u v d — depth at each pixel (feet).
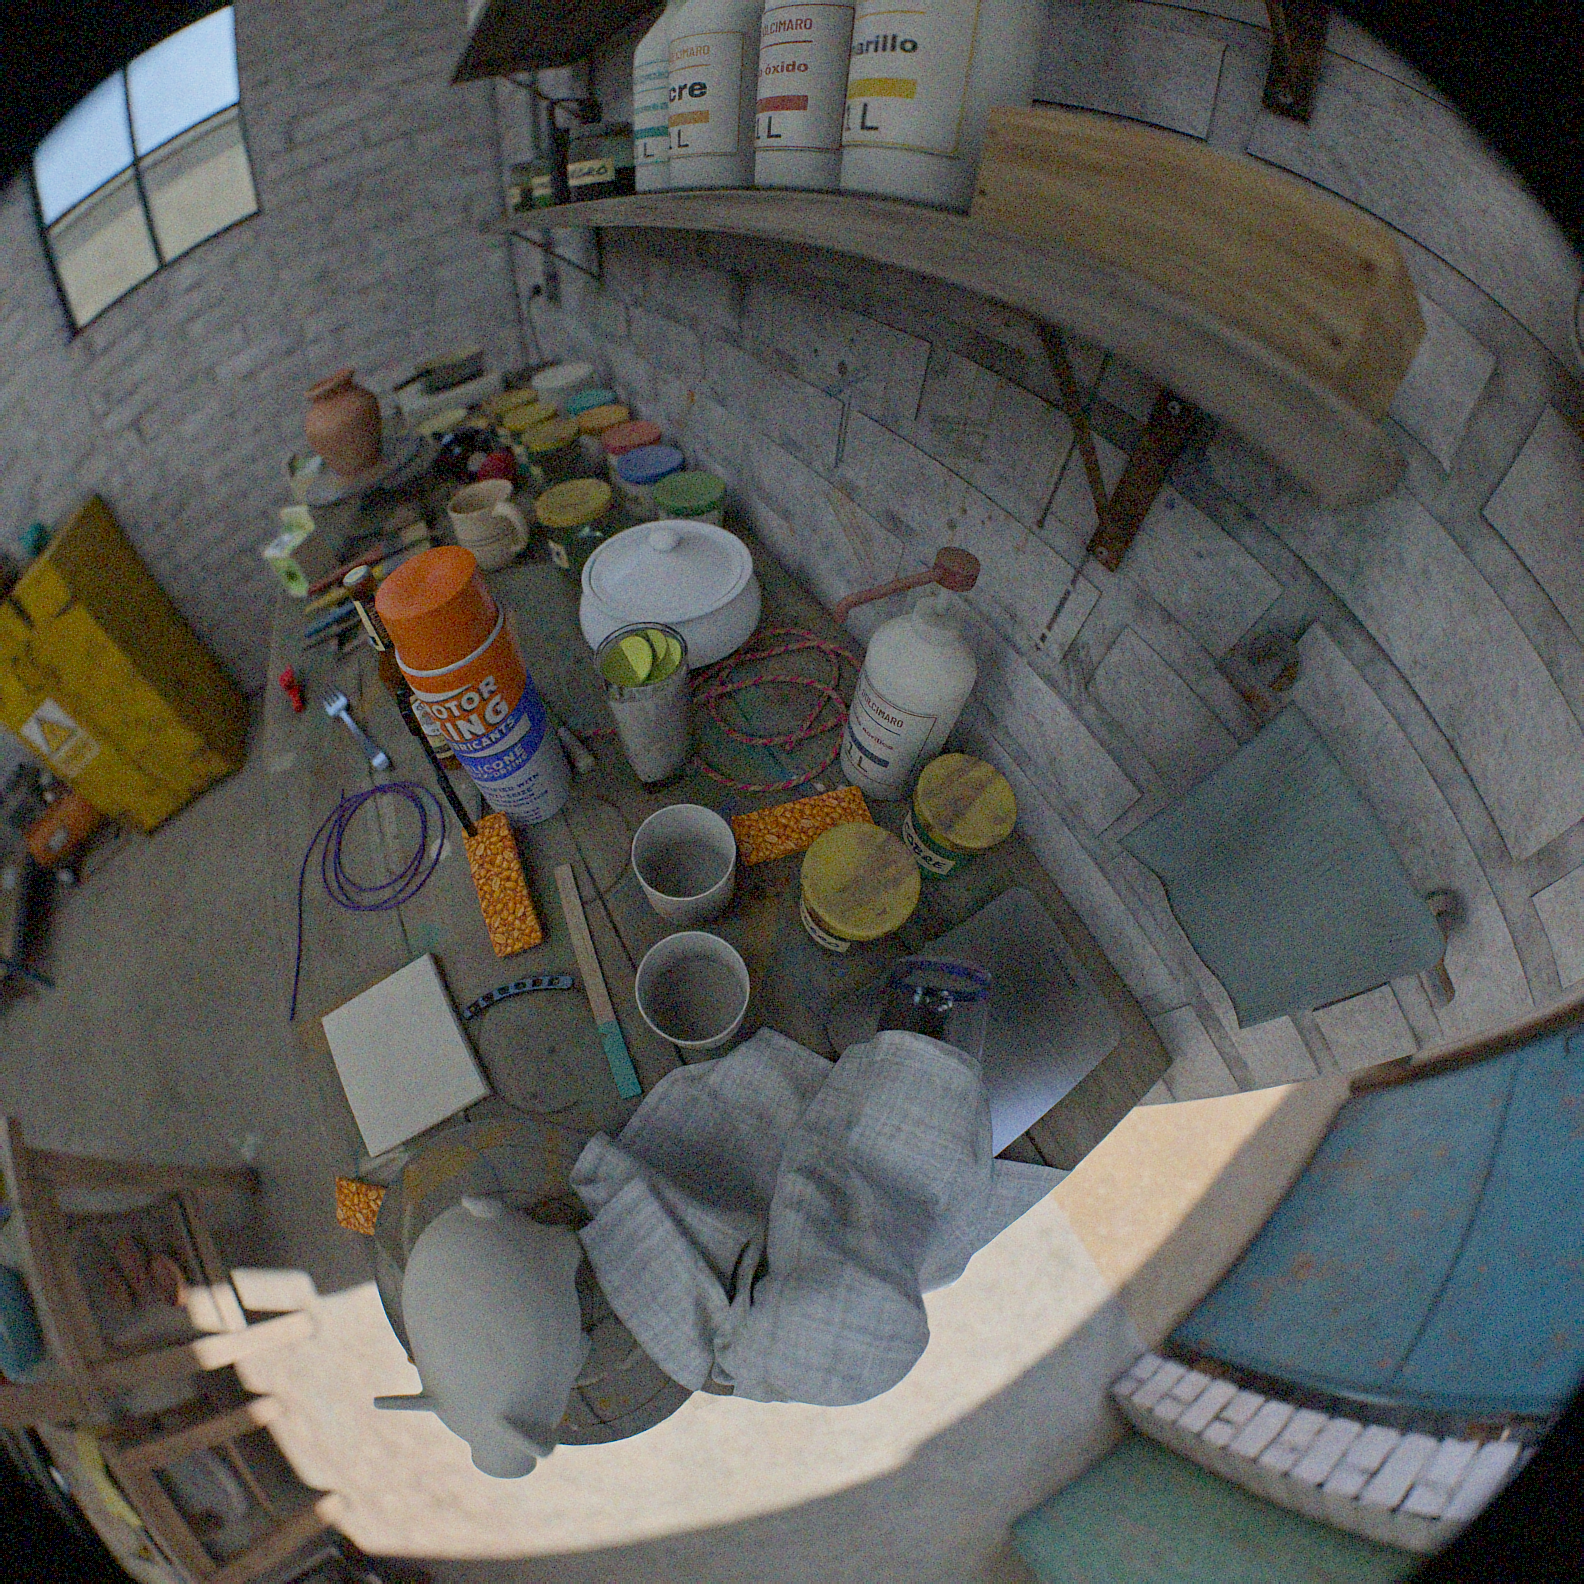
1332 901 0.598
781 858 1.577
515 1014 1.328
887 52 0.240
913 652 1.227
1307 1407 1.340
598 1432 0.614
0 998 2.626
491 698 1.128
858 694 1.431
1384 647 0.505
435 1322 0.487
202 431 2.703
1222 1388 1.674
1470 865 0.430
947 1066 1.037
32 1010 2.809
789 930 1.481
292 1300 2.445
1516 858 0.334
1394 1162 2.133
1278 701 0.630
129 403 1.832
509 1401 0.455
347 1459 1.701
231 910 4.031
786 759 1.732
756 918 1.492
